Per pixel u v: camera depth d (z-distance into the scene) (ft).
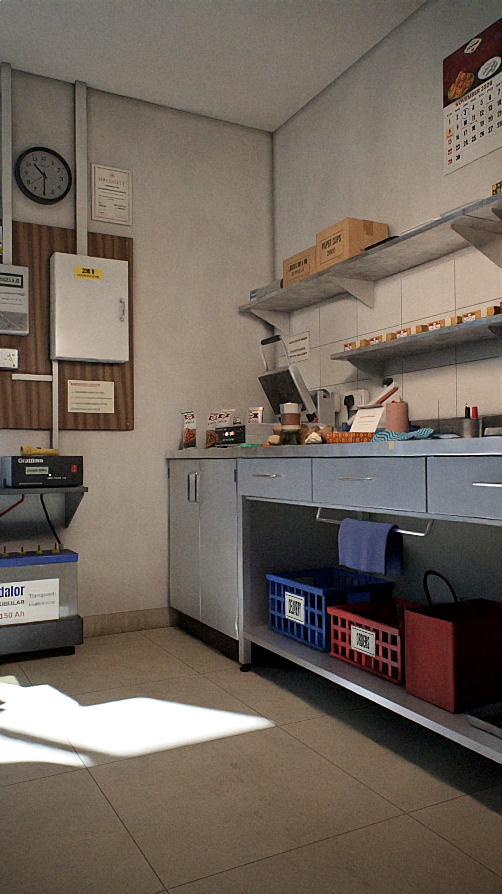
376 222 9.267
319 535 9.599
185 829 5.119
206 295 11.726
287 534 9.359
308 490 7.478
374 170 9.815
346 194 10.410
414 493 5.979
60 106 10.646
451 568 8.468
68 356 10.194
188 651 9.835
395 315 9.377
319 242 9.665
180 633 10.854
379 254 8.499
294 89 10.968
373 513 9.821
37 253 10.374
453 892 4.359
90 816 5.319
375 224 9.258
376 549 6.375
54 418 10.379
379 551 6.333
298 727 7.030
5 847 4.908
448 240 7.977
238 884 4.456
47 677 8.722
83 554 10.660
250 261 12.136
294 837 4.999
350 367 10.282
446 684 6.019
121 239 10.987
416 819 5.234
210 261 11.775
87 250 10.728
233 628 9.085
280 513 9.315
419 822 5.191
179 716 7.358
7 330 9.939
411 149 9.127
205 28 9.403
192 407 11.562
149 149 11.306
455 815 5.289
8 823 5.231
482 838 4.970
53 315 10.222
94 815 5.333
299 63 10.251
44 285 10.412
